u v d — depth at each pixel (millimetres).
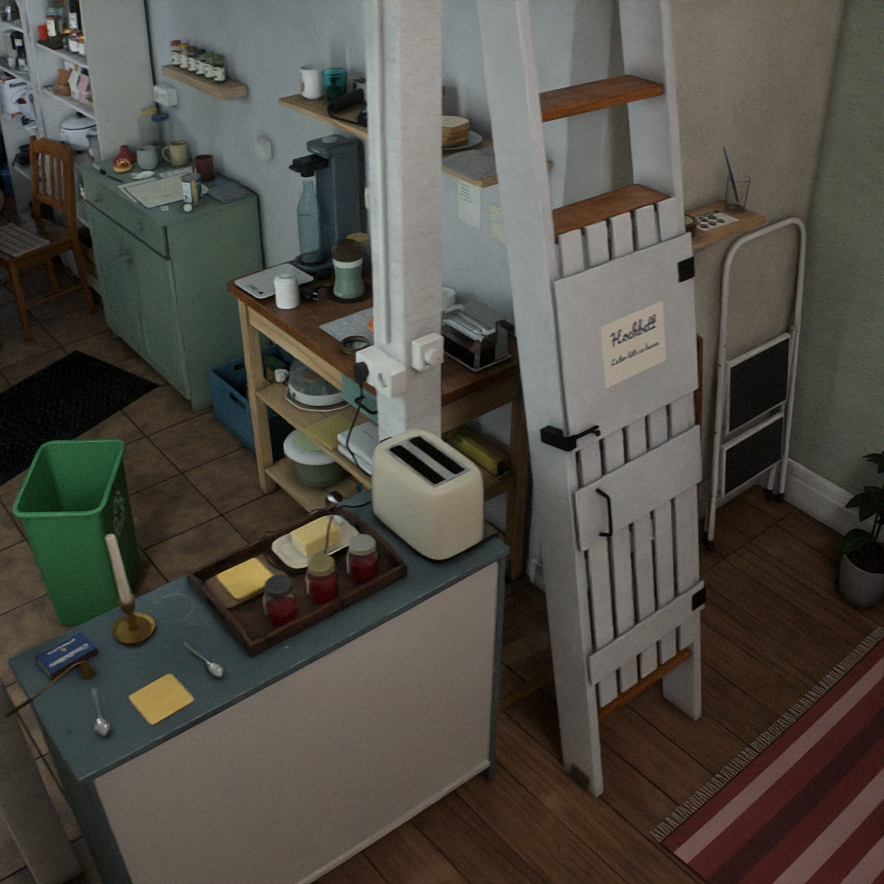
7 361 4695
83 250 5213
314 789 2288
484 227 2993
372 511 2424
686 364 2459
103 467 3330
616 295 2241
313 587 2125
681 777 2797
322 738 2216
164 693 1948
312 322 3134
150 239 3961
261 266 4203
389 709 2331
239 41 3727
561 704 2706
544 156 2034
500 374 2907
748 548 3608
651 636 2664
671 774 2806
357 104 3095
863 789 2732
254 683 1978
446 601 2278
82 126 4861
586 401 2267
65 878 2481
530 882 2529
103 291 4691
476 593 2340
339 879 2533
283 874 2372
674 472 2539
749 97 2804
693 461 2578
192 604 2158
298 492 3676
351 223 3417
